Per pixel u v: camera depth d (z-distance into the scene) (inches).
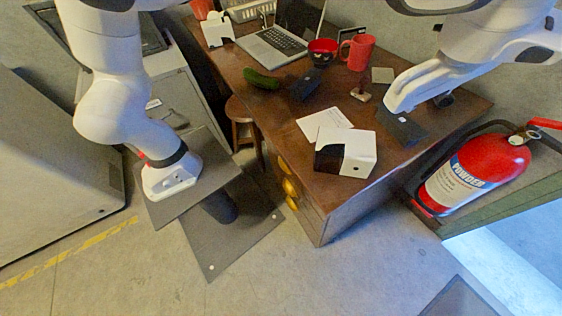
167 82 35.68
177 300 37.74
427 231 41.83
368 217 44.42
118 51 14.39
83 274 41.62
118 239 45.48
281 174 33.36
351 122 22.57
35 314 38.02
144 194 27.78
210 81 61.94
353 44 26.23
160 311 36.91
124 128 17.03
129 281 40.23
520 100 21.22
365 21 32.87
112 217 48.82
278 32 36.56
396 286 36.62
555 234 39.81
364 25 33.38
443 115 22.20
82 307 38.16
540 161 22.07
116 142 17.55
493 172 21.01
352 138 17.13
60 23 30.14
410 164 26.97
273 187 50.58
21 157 30.98
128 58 15.24
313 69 26.74
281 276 38.86
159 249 43.52
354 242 41.57
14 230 38.23
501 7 7.79
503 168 20.43
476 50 9.41
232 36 35.77
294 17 33.34
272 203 47.50
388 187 31.18
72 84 45.51
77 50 13.88
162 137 22.46
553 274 36.03
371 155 15.95
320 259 40.14
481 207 30.34
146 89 20.13
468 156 22.59
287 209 46.86
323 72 26.27
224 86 65.58
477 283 36.04
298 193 28.49
